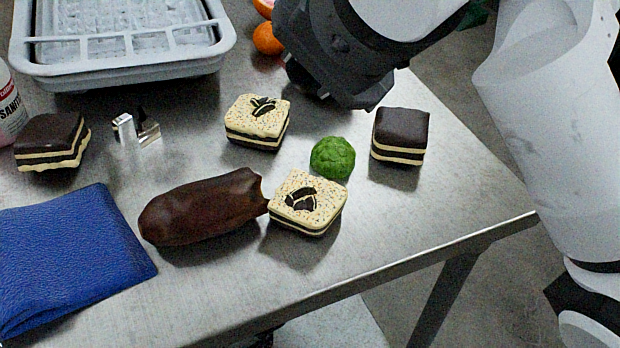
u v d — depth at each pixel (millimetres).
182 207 556
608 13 263
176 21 854
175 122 740
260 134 687
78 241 577
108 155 683
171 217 553
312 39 400
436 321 916
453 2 234
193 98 782
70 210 605
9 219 572
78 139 647
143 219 556
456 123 790
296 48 423
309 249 602
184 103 771
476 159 736
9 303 497
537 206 314
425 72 2485
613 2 265
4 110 647
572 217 293
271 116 706
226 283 562
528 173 302
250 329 548
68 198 620
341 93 430
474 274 1683
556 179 288
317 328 1229
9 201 617
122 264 560
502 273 1695
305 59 427
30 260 540
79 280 542
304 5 378
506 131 292
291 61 761
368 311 1272
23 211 588
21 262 534
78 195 625
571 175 281
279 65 862
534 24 301
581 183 282
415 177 701
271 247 600
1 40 846
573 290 320
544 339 1541
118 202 629
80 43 735
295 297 556
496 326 1558
